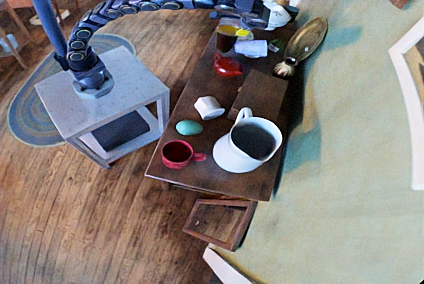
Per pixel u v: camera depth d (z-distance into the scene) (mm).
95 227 1335
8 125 1538
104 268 1219
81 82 857
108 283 1170
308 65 894
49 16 561
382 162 339
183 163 699
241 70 906
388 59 373
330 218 421
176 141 714
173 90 1794
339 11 649
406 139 293
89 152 1103
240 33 646
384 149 344
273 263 539
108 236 1321
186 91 891
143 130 1412
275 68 873
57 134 1557
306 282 357
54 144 1525
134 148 1434
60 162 1484
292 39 1017
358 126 452
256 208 906
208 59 969
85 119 896
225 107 878
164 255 1308
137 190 1469
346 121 509
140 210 1418
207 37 2082
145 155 1570
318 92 728
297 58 902
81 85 889
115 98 946
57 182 1425
